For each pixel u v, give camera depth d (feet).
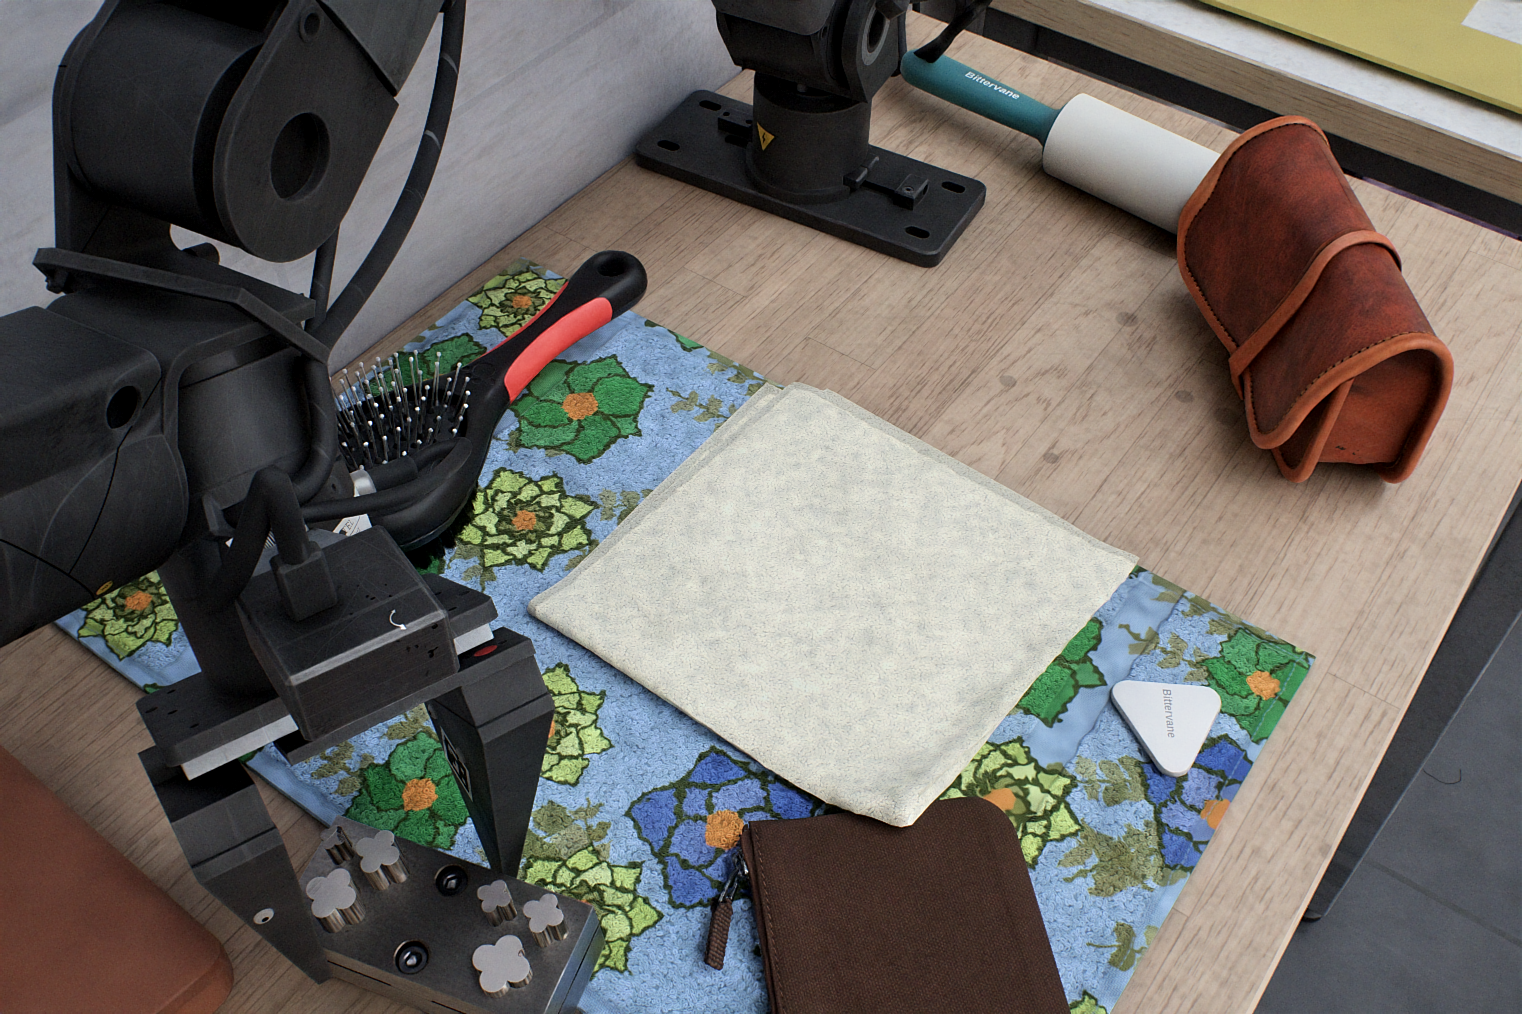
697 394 2.373
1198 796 1.905
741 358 2.452
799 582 2.090
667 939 1.759
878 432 2.292
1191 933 1.793
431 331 2.460
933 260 2.608
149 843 1.839
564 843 1.840
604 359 2.424
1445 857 5.191
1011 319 2.534
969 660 2.007
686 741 1.941
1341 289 2.124
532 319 2.288
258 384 1.375
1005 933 1.737
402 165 2.332
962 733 1.908
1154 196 2.621
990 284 2.594
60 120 1.261
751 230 2.678
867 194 2.702
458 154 2.428
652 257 2.621
